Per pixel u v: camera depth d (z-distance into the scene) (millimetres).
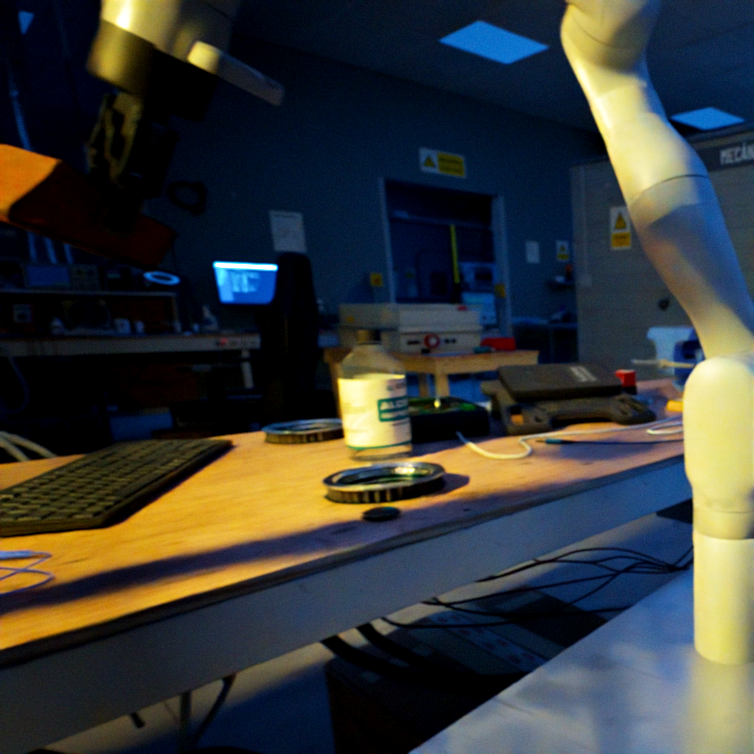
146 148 559
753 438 633
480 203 12105
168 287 4389
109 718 494
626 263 4671
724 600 672
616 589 2410
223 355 4890
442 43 4866
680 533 3010
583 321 5070
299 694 1758
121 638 494
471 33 4657
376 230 5606
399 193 10986
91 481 791
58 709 470
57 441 3857
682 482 1045
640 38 652
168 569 574
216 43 562
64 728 474
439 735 571
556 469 930
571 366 1425
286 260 3506
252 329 4615
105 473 825
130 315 4453
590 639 735
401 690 1187
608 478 901
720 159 4006
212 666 543
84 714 482
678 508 1828
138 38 528
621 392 1375
